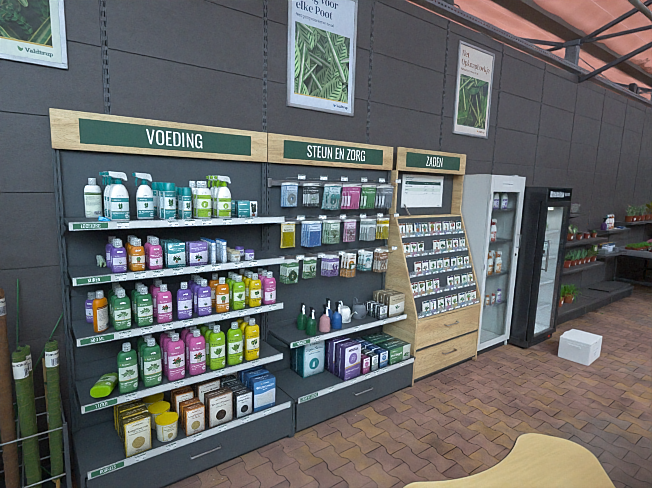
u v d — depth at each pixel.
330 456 2.588
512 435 2.864
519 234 4.280
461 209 4.142
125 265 2.068
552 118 5.313
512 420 3.051
